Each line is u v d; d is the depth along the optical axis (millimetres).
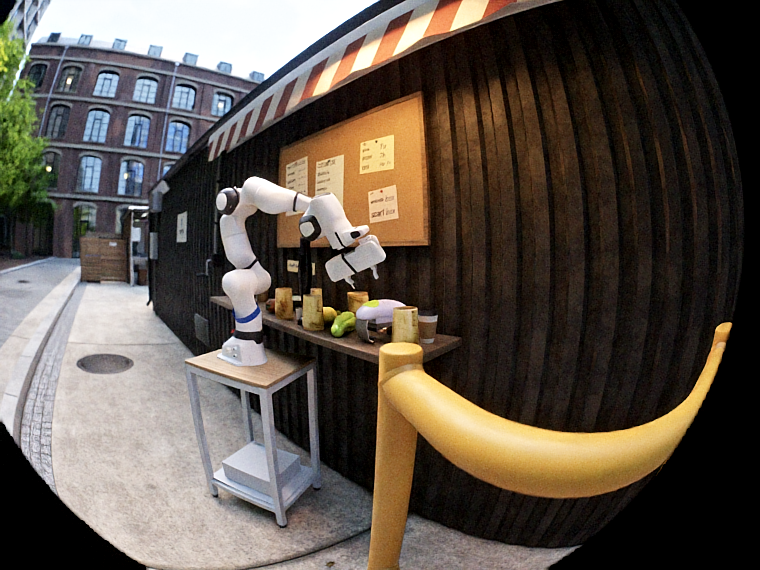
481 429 300
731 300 309
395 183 1272
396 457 506
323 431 1566
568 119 792
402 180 1247
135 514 744
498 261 978
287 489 1115
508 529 719
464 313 1054
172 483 1115
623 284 664
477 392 958
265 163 2117
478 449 279
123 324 4189
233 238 1276
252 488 1083
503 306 934
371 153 1375
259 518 999
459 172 1103
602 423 620
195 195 3332
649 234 600
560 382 752
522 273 913
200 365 1136
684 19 342
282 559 731
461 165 1097
